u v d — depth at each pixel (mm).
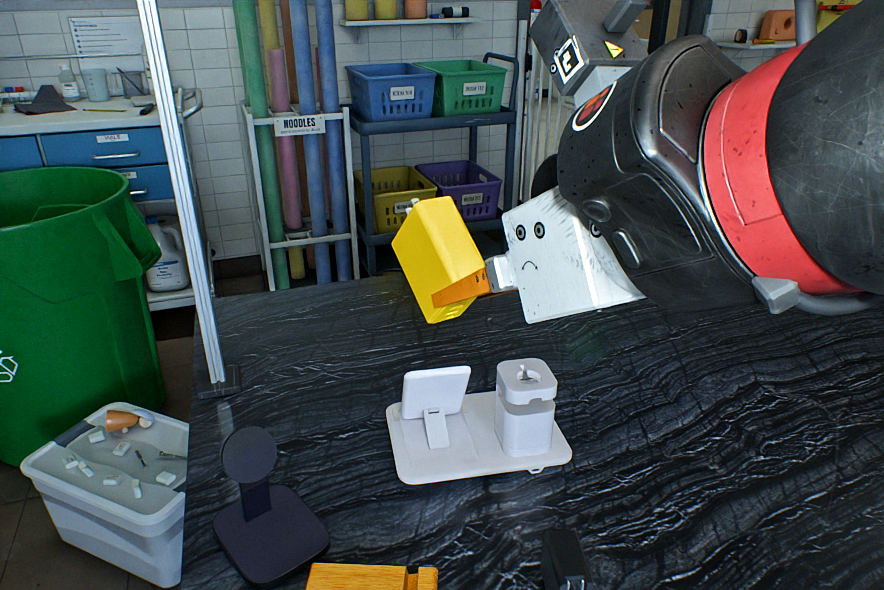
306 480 746
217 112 2810
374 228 2849
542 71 3033
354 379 935
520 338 1037
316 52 2554
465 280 381
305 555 635
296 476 753
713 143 209
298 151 2875
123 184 1942
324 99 2546
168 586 1540
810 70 176
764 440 803
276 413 863
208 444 806
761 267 209
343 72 2915
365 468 764
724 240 212
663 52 218
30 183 2061
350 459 778
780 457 774
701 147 214
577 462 770
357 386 919
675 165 209
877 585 610
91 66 2578
